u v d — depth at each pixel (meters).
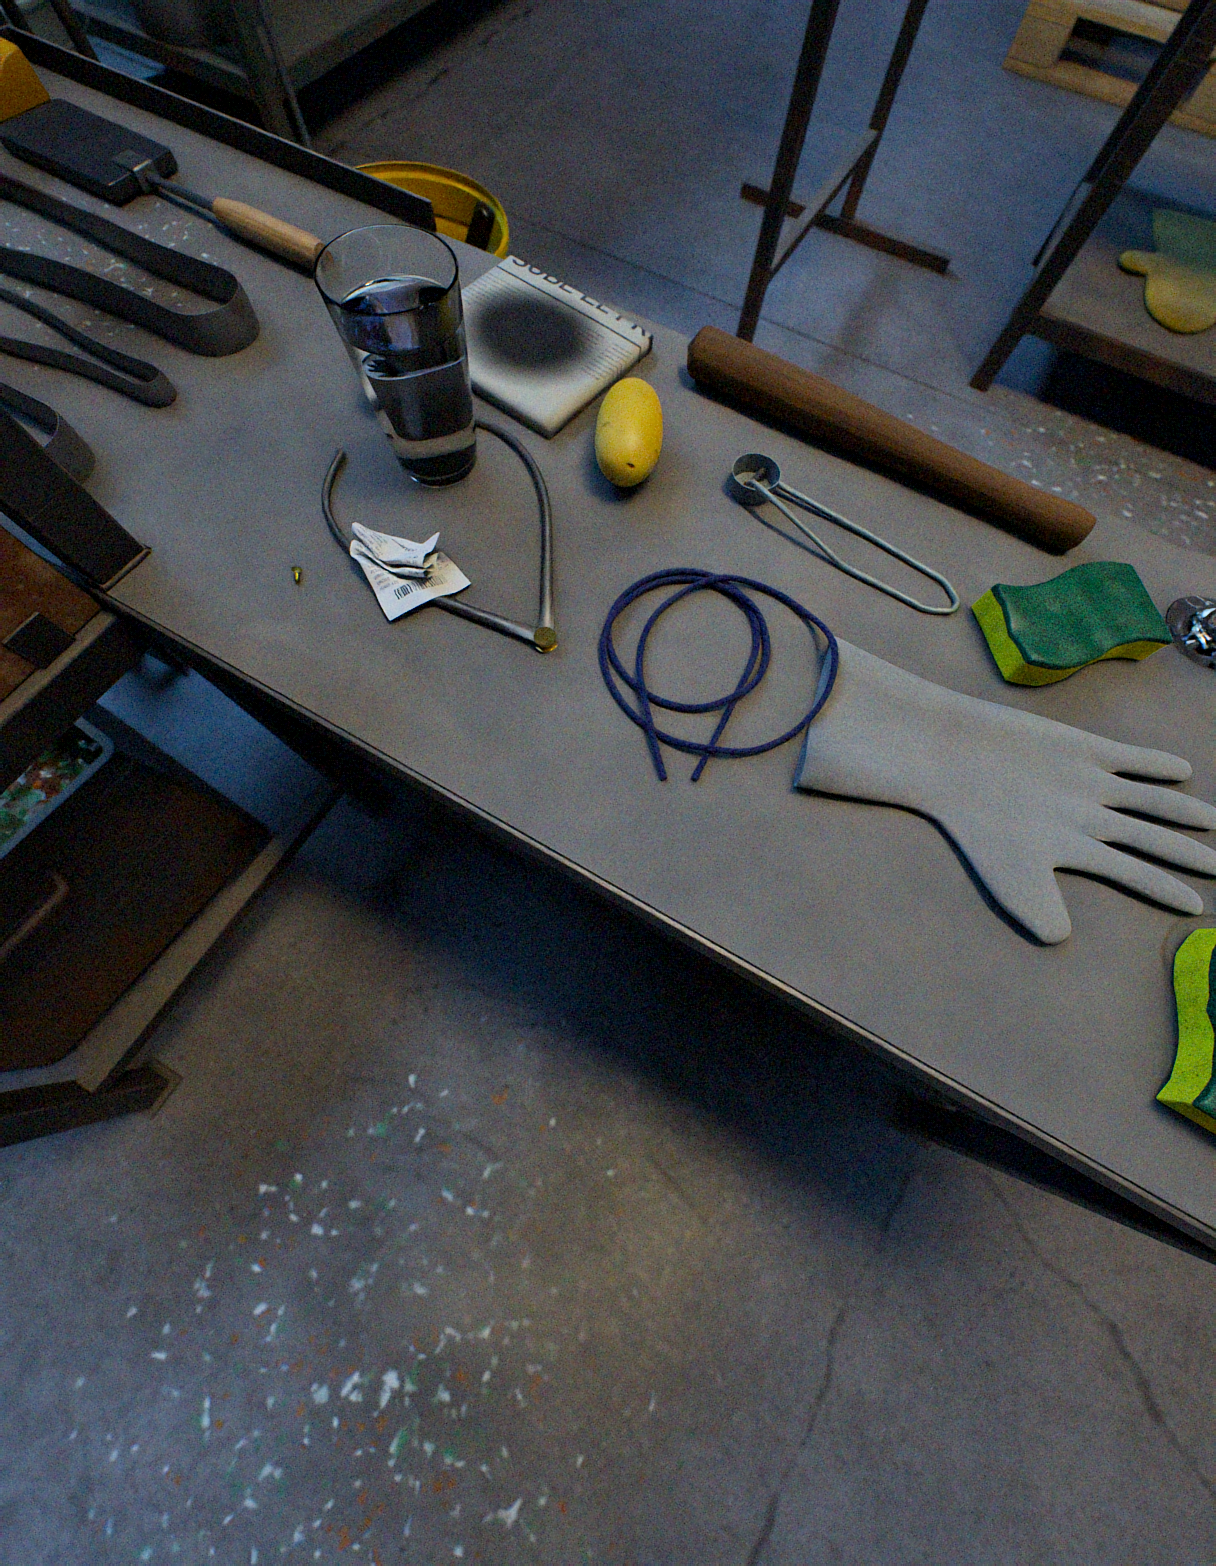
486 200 0.814
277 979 0.792
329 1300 0.677
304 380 0.458
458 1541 0.614
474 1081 0.761
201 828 0.706
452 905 0.836
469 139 1.487
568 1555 0.614
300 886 0.836
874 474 0.451
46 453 0.323
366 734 0.359
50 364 0.450
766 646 0.387
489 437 0.446
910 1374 0.677
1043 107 1.665
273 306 0.486
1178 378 1.081
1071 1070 0.311
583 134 1.518
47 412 0.408
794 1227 0.721
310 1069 0.757
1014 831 0.347
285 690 0.366
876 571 0.419
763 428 0.462
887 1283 0.706
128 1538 0.604
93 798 0.560
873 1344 0.685
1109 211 1.220
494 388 0.447
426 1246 0.699
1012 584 0.420
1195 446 1.221
